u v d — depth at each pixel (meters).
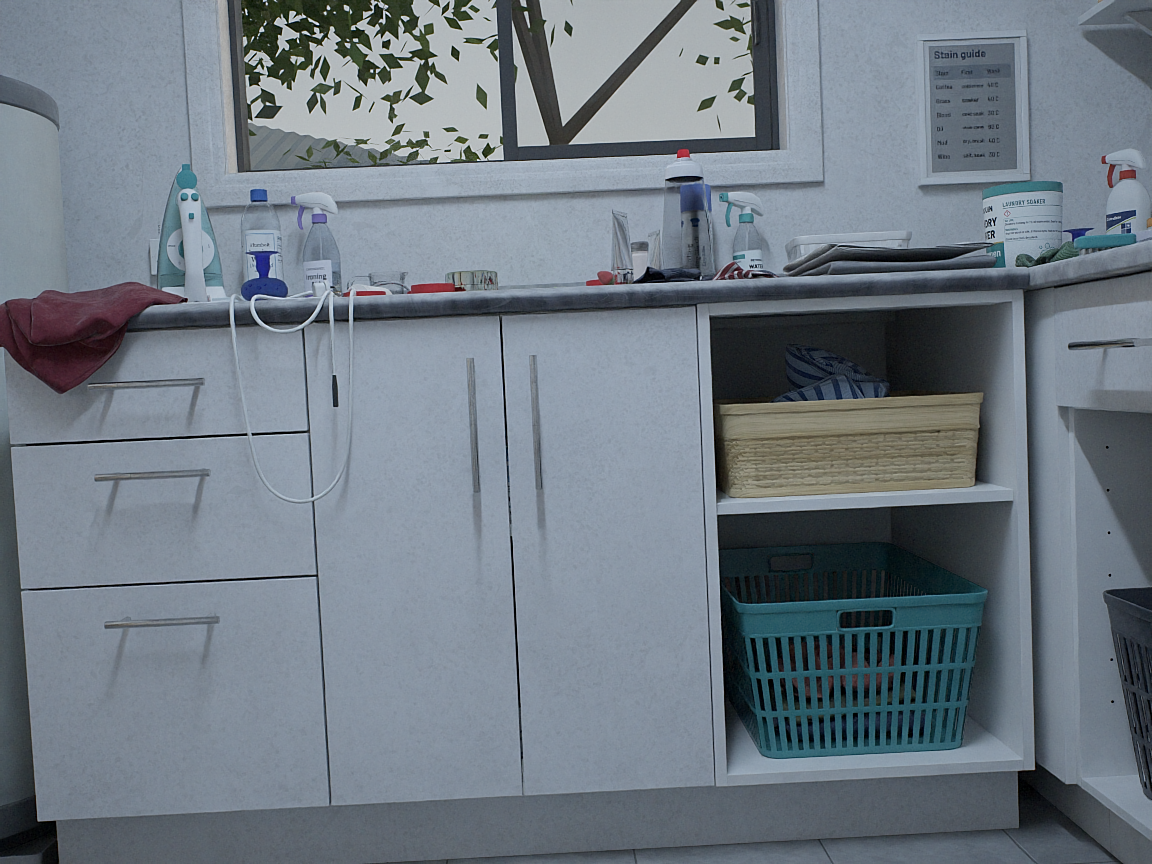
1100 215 2.425
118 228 2.379
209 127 2.358
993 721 1.905
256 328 1.725
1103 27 2.404
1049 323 1.731
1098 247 1.634
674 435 1.749
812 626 1.799
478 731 1.766
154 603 1.744
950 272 1.728
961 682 2.048
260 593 1.747
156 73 2.364
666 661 1.767
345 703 1.759
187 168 2.001
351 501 1.742
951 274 1.726
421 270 2.398
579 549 1.754
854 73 2.398
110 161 2.372
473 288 1.844
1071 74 2.408
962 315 1.959
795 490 1.817
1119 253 1.460
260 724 1.757
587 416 1.744
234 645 1.750
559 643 1.761
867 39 2.394
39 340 1.655
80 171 2.371
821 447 1.809
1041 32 2.402
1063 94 2.410
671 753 1.775
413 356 1.733
